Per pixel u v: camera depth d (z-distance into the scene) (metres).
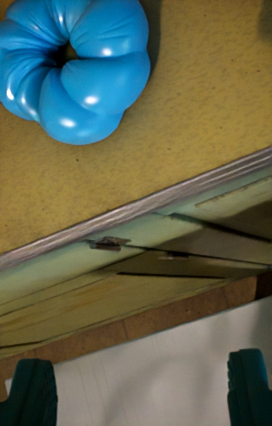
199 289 1.136
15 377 0.213
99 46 0.392
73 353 1.432
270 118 0.380
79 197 0.427
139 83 0.399
